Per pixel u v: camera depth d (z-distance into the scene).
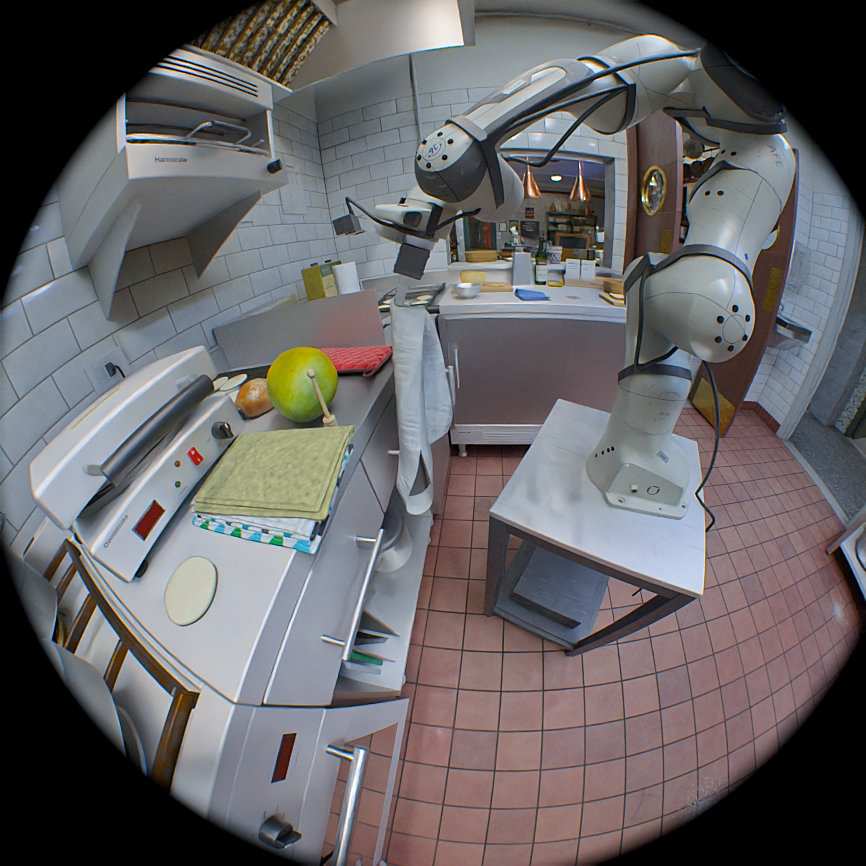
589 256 1.266
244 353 0.727
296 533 0.252
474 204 0.276
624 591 0.864
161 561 0.213
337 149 1.008
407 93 0.788
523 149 0.980
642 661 0.621
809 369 0.933
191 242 0.503
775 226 0.126
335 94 0.763
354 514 0.388
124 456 0.144
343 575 0.339
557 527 0.393
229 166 0.285
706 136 0.138
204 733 0.078
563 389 1.234
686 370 0.289
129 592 0.164
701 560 0.288
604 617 0.802
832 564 0.447
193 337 0.616
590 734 0.463
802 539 0.670
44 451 0.129
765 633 0.463
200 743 0.068
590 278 1.280
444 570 1.066
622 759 0.351
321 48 0.343
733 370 1.272
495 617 0.883
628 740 0.402
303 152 0.886
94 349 0.294
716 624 0.612
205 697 0.106
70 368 0.233
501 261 1.520
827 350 0.740
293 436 0.371
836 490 0.731
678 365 0.298
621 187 0.987
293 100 0.644
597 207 6.771
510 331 1.071
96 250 0.200
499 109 0.164
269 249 0.886
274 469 0.315
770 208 0.108
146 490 0.216
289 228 0.975
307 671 0.217
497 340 1.103
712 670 0.476
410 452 0.484
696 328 0.189
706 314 0.174
